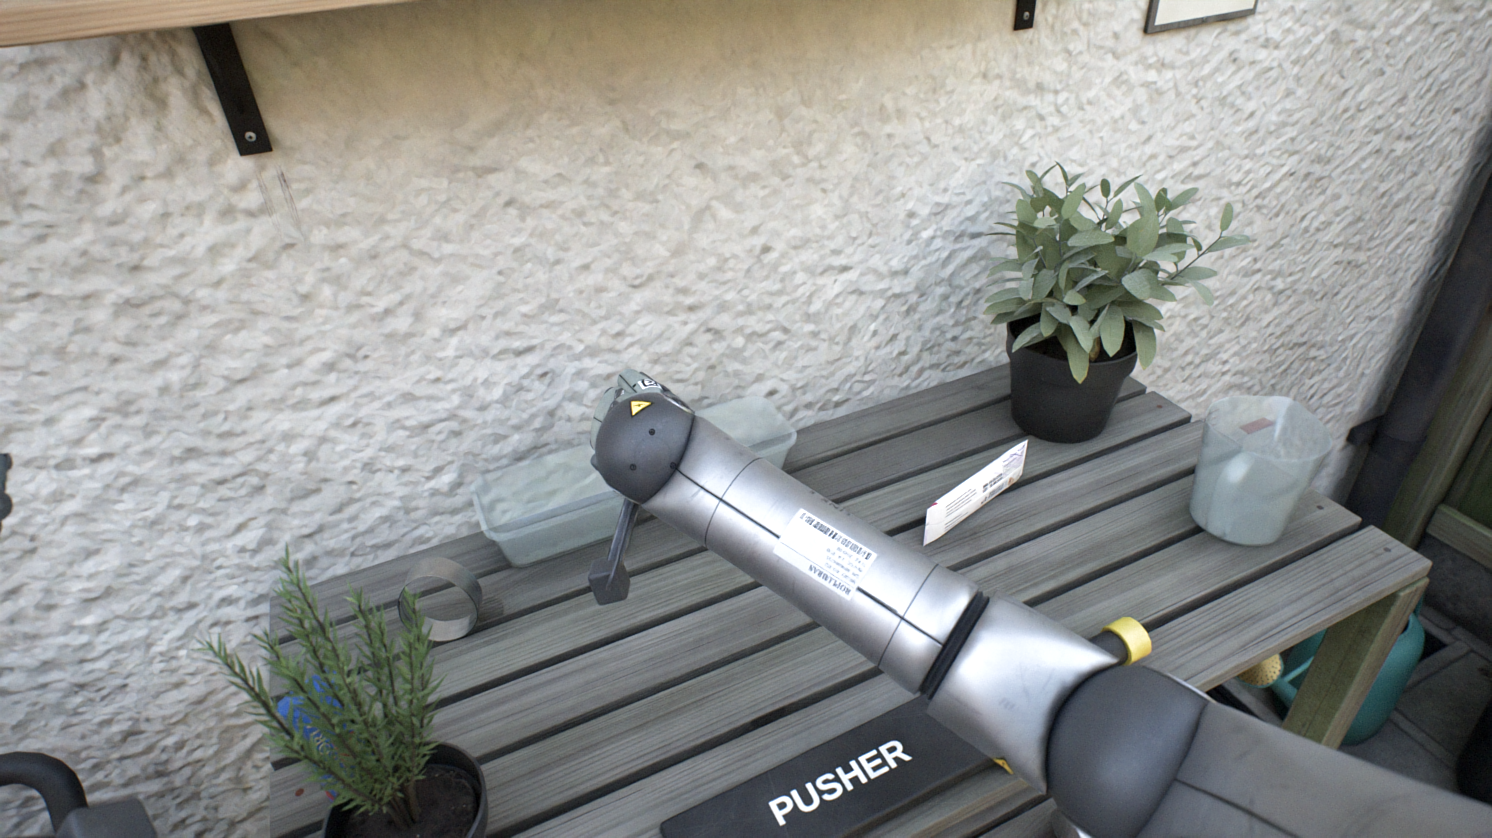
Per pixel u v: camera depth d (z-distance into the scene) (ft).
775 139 2.651
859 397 3.338
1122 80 3.133
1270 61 3.413
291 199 2.161
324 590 2.537
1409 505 5.639
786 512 1.656
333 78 2.074
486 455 2.755
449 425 2.648
